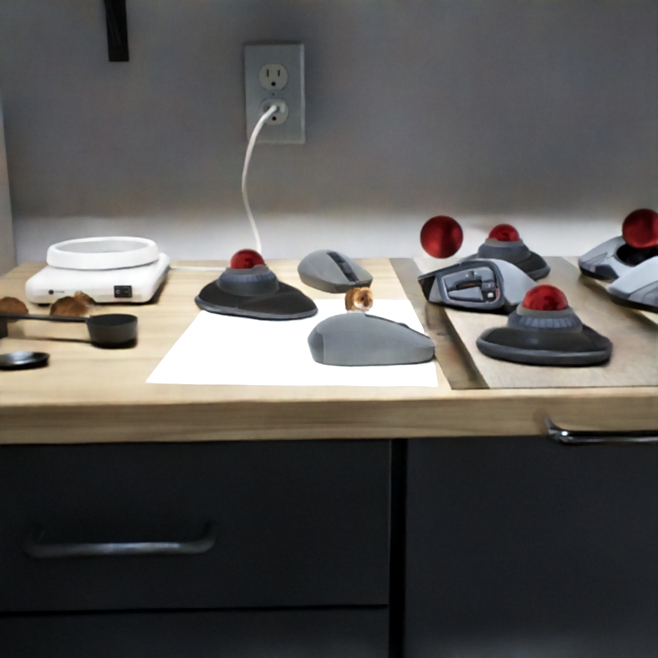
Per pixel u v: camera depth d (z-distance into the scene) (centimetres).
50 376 72.9
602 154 119.5
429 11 114.6
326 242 121.3
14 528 72.1
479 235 121.6
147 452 70.9
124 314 82.9
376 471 71.8
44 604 73.8
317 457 71.3
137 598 73.9
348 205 120.2
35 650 74.8
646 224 98.1
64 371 74.1
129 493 71.7
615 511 73.2
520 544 73.6
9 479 71.1
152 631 74.6
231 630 74.8
